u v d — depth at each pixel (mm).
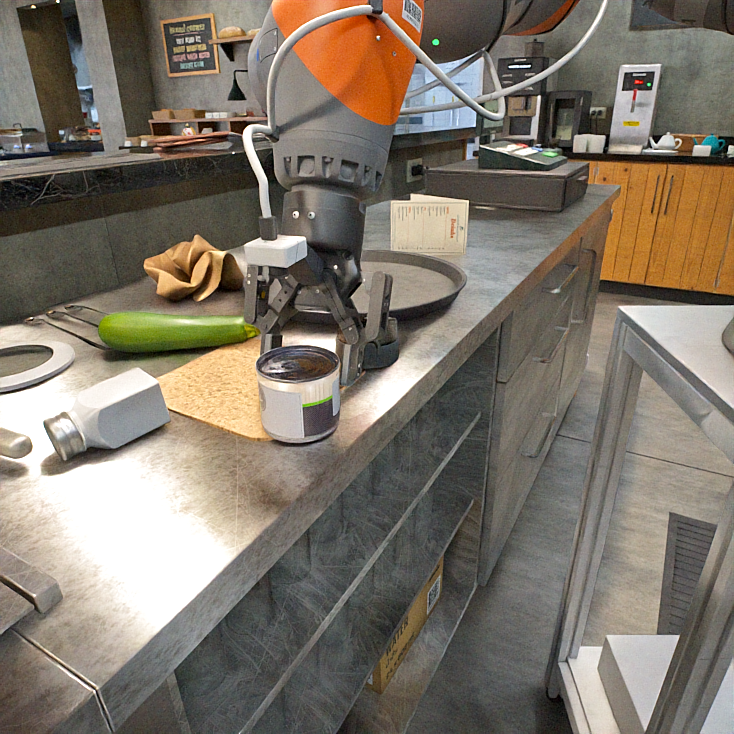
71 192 785
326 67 428
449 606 1250
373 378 605
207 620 354
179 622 330
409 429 1036
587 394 2436
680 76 3530
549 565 1536
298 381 457
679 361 642
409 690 1069
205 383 595
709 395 581
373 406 548
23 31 6242
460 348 704
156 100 5764
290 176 464
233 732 533
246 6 4840
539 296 1180
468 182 1603
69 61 6775
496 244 1174
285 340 710
